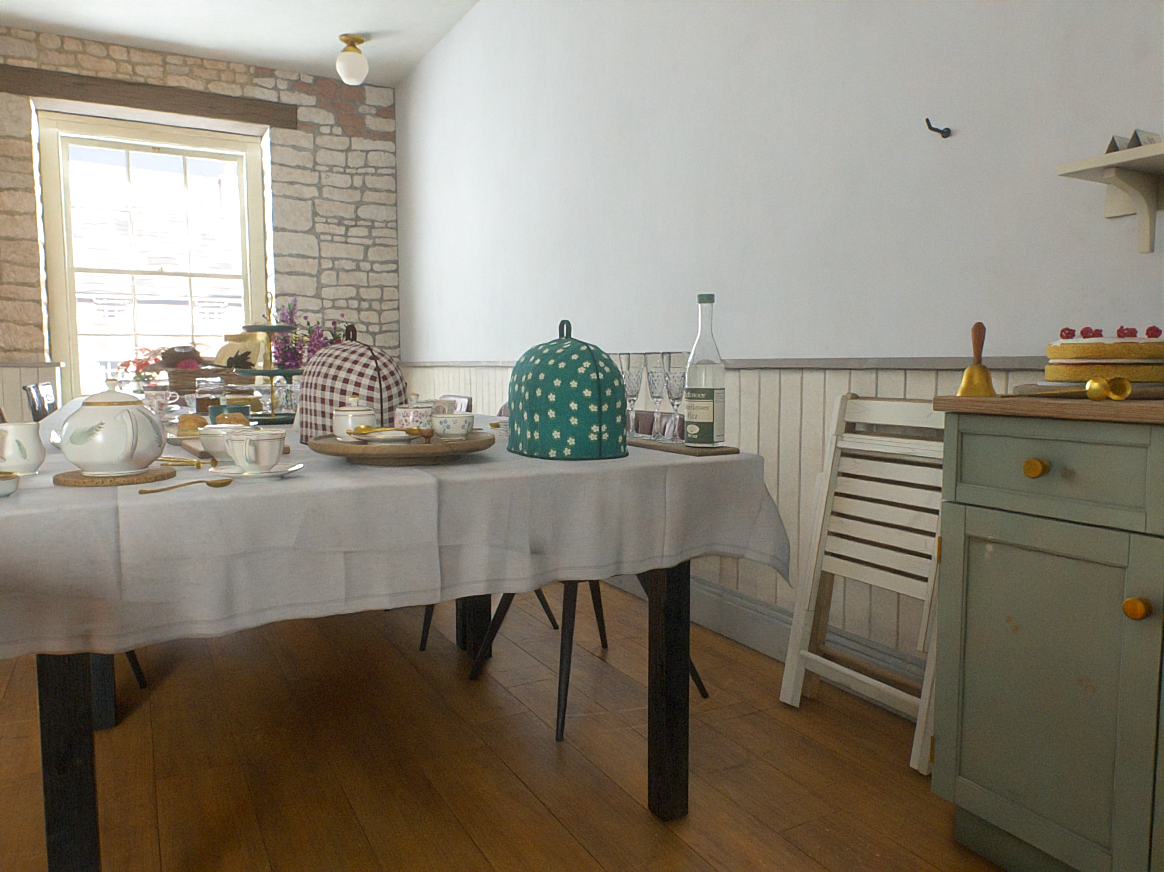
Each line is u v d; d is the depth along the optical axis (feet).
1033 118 6.108
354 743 6.686
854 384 7.533
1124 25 5.532
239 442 4.122
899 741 6.699
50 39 16.600
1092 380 4.265
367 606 4.203
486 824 5.508
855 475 7.336
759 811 5.659
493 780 6.088
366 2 15.233
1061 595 4.475
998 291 6.412
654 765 5.561
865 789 5.947
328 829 5.453
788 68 8.301
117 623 3.593
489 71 14.899
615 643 9.054
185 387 12.809
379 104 19.812
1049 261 6.049
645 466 4.901
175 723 7.066
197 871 5.005
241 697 7.613
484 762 6.363
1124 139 5.286
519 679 8.031
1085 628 4.369
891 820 5.544
